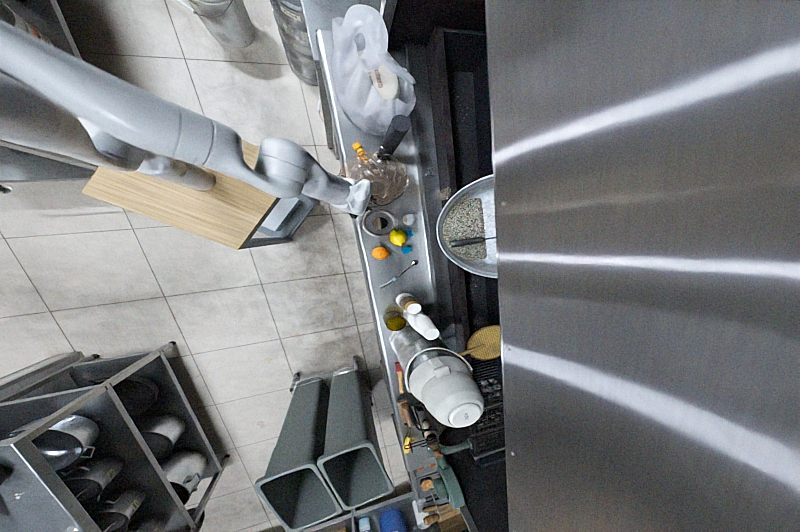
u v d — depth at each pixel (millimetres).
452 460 1138
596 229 211
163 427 1464
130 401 1468
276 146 303
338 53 557
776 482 142
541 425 344
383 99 629
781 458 139
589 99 193
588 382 252
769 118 119
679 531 200
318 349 1863
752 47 119
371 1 752
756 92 121
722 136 134
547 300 281
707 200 145
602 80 181
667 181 160
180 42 1267
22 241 1297
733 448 157
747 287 137
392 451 2292
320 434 1327
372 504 2389
